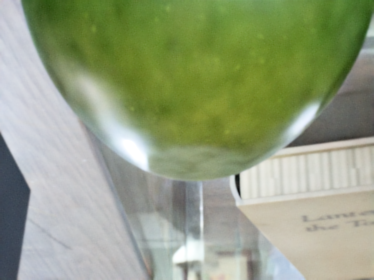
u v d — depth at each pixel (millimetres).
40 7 130
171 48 121
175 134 129
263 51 123
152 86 125
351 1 130
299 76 128
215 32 120
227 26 120
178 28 120
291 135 136
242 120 128
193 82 123
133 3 121
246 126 129
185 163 136
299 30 124
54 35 130
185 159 135
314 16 125
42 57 136
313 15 125
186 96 124
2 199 108
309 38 126
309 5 124
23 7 136
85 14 125
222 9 119
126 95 127
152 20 121
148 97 126
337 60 131
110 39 124
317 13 125
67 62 130
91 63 127
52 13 129
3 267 106
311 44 126
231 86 124
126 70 125
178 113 126
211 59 122
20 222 112
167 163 136
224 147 131
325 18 127
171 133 129
